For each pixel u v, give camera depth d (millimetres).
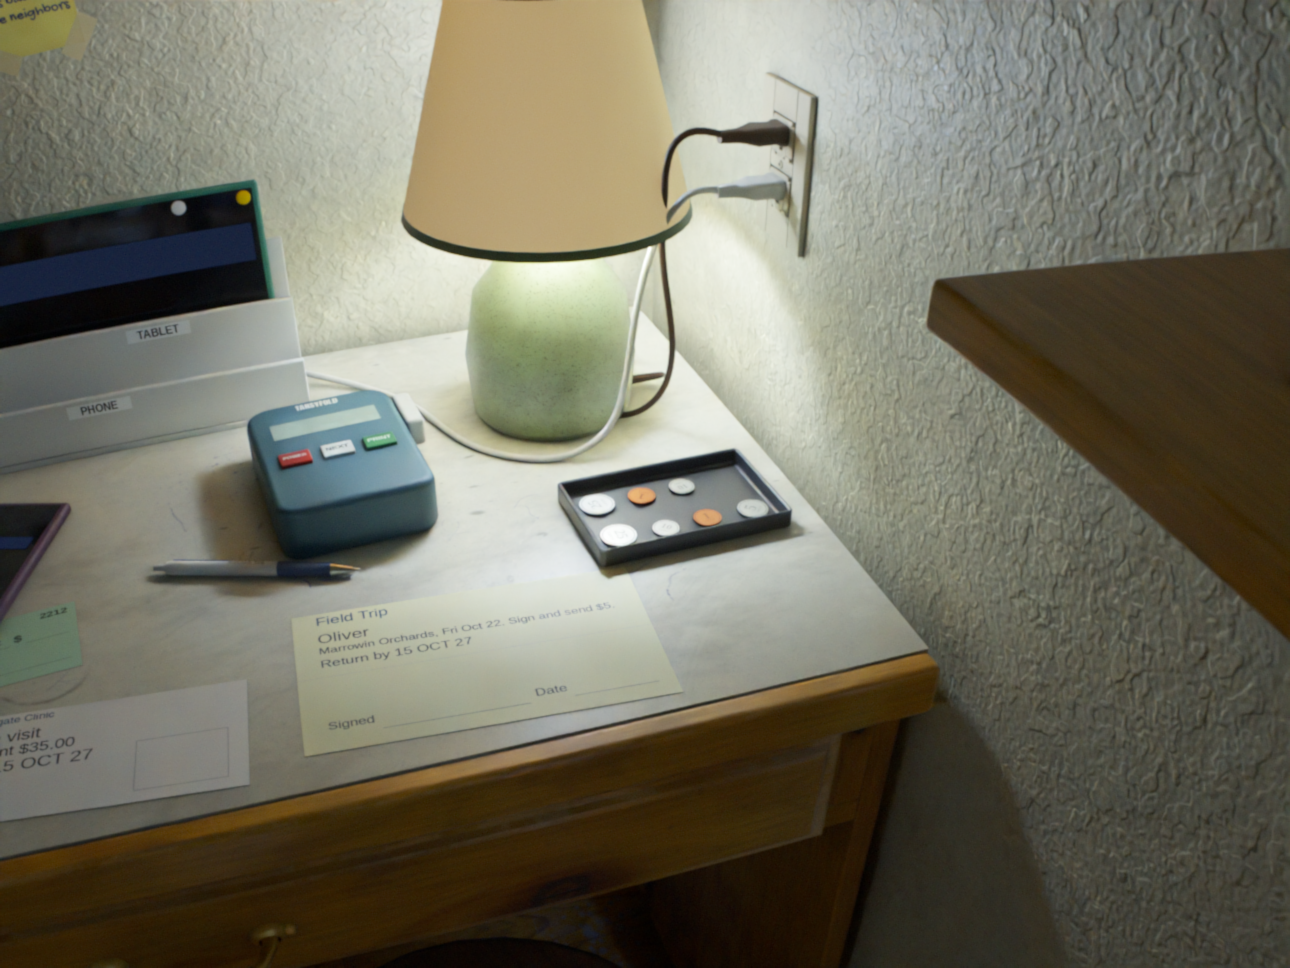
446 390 973
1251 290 368
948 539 705
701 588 764
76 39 813
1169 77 445
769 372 899
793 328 843
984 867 738
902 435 731
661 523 811
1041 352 326
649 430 918
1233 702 495
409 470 799
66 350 878
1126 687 568
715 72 863
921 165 639
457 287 1043
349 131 926
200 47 848
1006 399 617
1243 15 398
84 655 720
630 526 813
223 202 874
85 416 883
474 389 913
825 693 687
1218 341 336
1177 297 360
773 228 825
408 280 1025
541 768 648
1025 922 701
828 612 744
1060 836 649
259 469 815
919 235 659
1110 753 591
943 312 365
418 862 680
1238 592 267
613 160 747
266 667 710
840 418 805
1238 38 404
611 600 754
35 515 827
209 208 873
